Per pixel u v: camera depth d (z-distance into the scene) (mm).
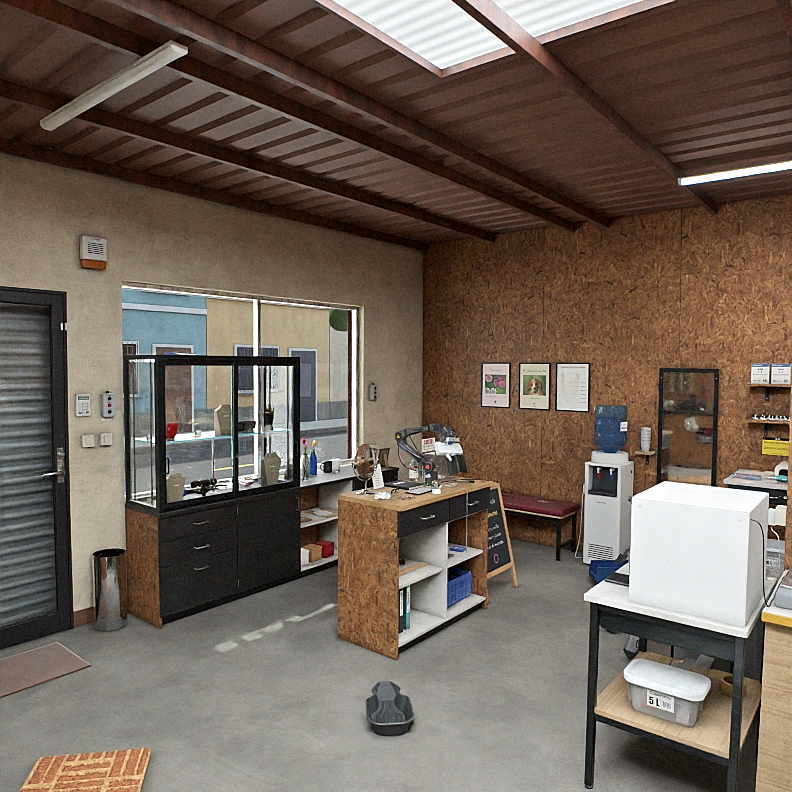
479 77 2787
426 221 5273
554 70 2563
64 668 3401
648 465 5280
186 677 3344
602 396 5515
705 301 4958
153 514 3957
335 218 5578
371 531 3661
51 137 3499
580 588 4742
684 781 2494
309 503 5497
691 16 2246
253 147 3773
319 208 5155
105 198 4018
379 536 3623
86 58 2610
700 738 2230
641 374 5295
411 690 3235
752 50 2479
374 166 4052
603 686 3271
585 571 5138
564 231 5689
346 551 3794
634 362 5329
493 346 6194
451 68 2742
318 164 4015
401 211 5009
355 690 3232
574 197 4802
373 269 6080
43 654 3561
